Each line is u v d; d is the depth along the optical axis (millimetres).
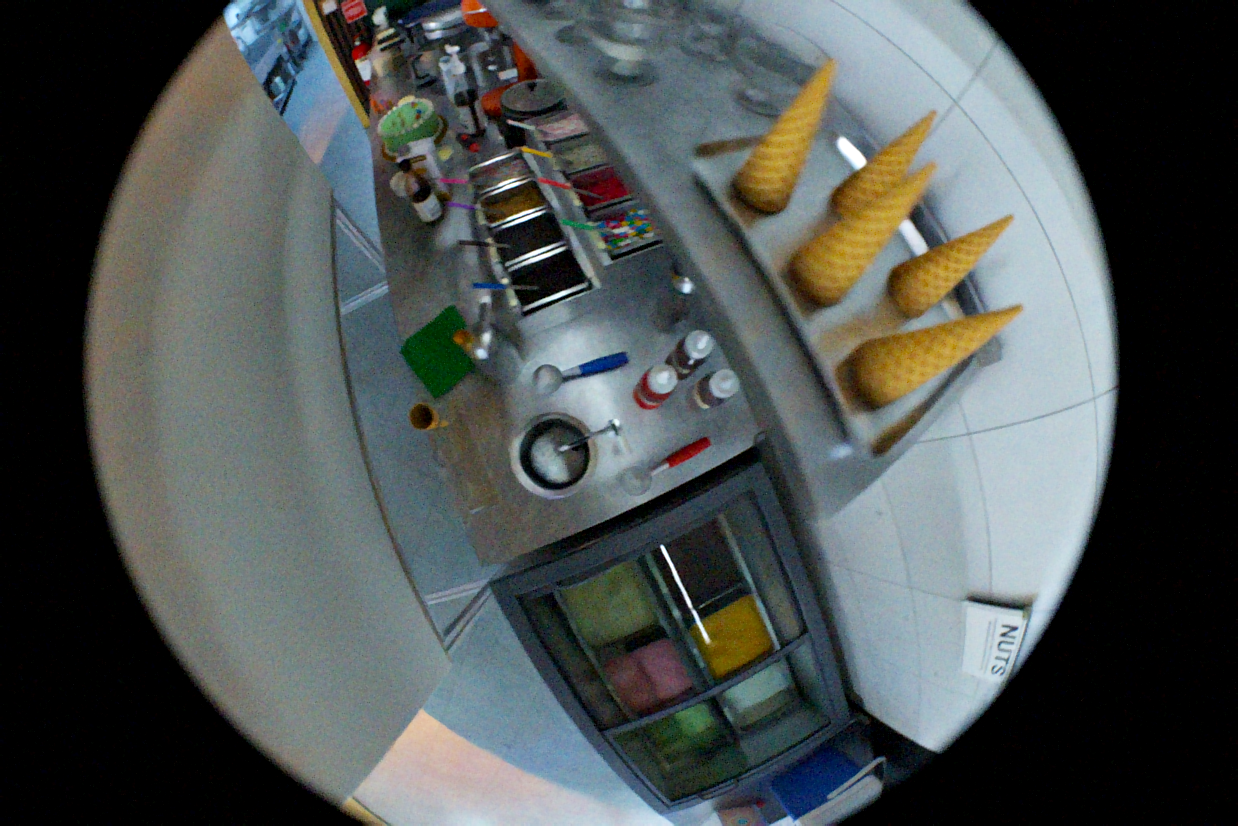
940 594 322
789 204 255
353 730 240
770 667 765
